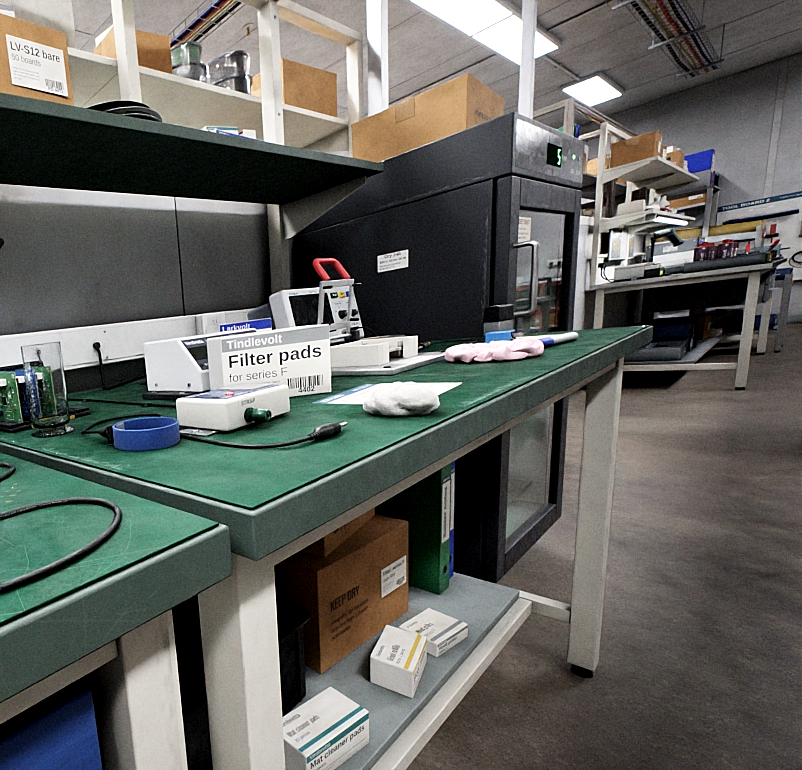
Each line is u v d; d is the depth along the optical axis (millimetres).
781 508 1546
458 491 1235
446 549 1073
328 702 748
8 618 184
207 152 875
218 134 841
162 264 1219
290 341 593
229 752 345
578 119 6226
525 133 1056
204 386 694
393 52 3941
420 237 1195
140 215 1167
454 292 1159
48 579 210
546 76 4797
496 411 449
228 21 3251
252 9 3161
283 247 1382
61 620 192
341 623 899
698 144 5700
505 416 464
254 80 1707
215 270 1327
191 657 951
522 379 518
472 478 1203
